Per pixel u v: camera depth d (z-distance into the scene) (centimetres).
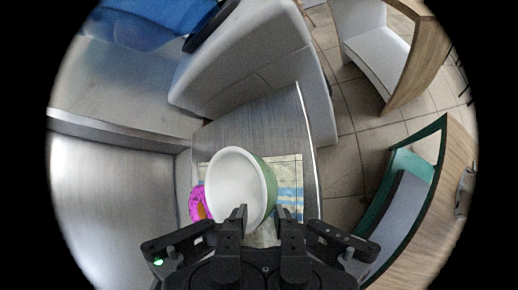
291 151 16.4
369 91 75.2
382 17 34.0
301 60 18.2
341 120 87.9
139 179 27.2
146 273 16.4
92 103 9.9
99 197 14.3
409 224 31.2
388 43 43.2
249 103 22.0
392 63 44.3
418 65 18.6
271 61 18.6
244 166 17.6
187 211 30.3
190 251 5.8
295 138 16.4
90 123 9.9
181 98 24.3
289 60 18.3
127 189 23.1
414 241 10.8
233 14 14.0
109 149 20.0
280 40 14.4
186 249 5.6
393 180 50.2
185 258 5.3
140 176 27.6
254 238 16.9
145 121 22.2
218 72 19.5
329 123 47.1
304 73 21.4
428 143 41.4
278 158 16.9
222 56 16.3
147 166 30.3
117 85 15.3
